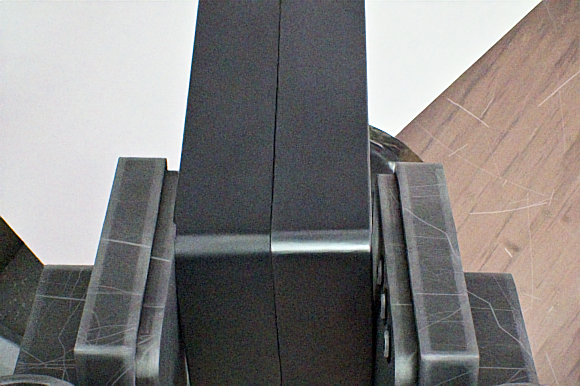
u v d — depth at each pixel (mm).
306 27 175
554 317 527
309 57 170
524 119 546
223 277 151
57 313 149
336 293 153
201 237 150
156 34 559
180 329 161
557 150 542
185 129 162
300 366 160
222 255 149
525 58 551
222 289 152
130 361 130
